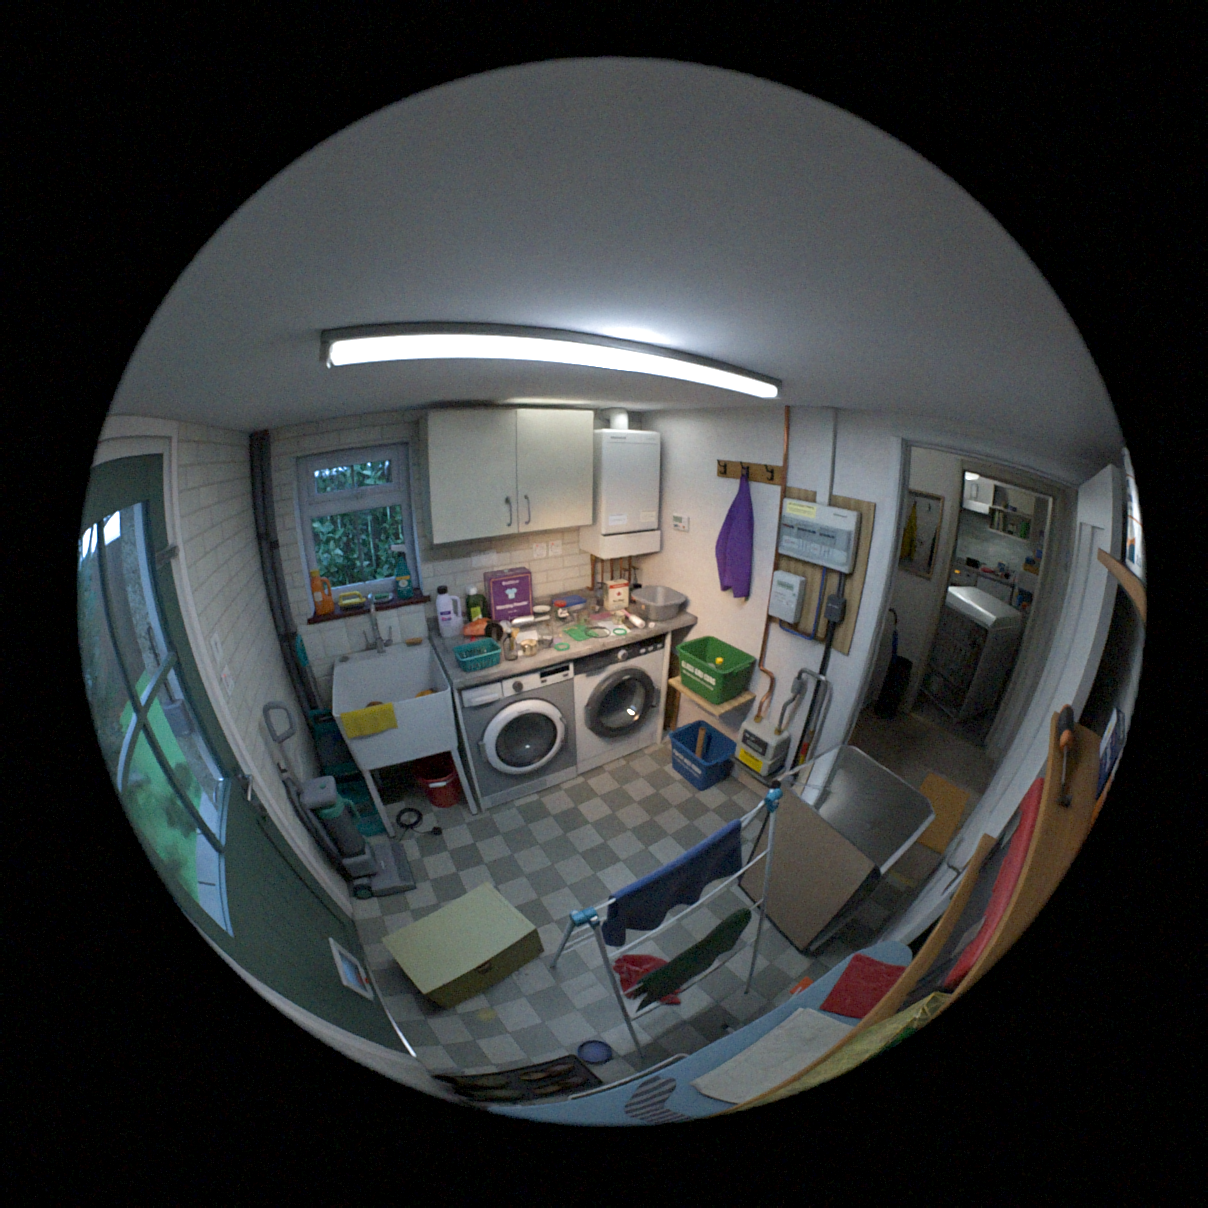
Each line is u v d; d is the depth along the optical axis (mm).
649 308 578
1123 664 239
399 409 1717
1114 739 123
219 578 972
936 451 2226
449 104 73
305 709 1796
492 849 1785
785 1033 372
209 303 185
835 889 1028
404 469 2009
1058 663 631
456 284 430
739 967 1136
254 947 319
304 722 1811
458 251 332
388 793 2047
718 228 292
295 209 128
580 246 354
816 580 1697
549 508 2047
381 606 1966
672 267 408
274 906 599
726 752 2322
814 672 1709
